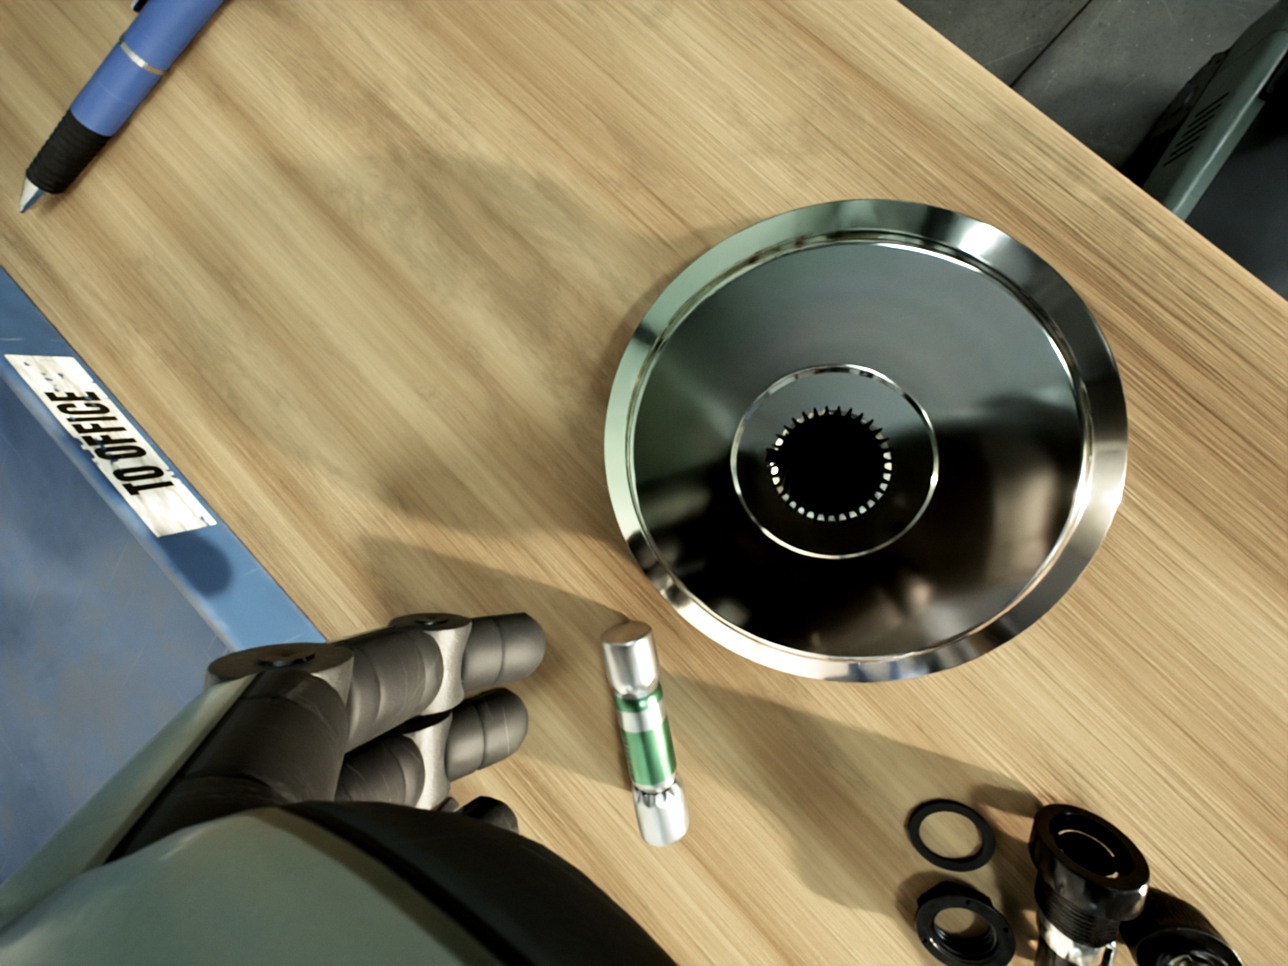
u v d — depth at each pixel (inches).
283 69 5.34
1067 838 3.92
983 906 4.21
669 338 3.54
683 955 5.45
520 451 5.14
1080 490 2.93
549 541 5.20
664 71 4.18
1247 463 3.41
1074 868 3.55
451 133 4.85
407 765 3.28
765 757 4.81
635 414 3.70
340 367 5.70
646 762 4.64
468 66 4.70
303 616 6.40
